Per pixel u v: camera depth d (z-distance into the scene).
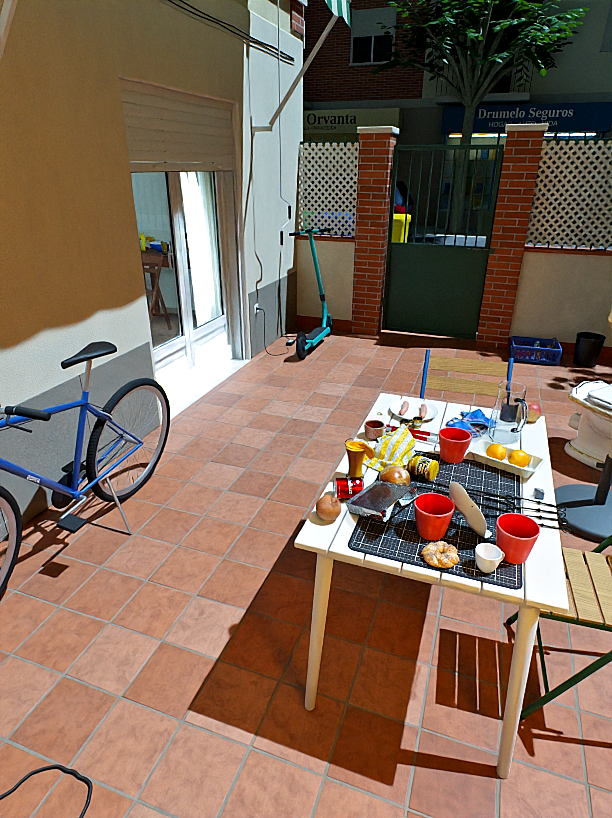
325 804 1.481
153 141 3.189
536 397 4.107
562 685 1.592
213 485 2.954
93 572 2.317
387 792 1.510
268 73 4.377
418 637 2.007
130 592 2.211
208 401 4.004
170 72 3.173
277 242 5.072
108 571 2.324
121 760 1.587
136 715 1.717
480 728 1.684
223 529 2.596
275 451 3.309
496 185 4.753
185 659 1.912
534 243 4.837
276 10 4.388
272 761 1.587
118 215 2.930
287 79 4.742
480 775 1.554
